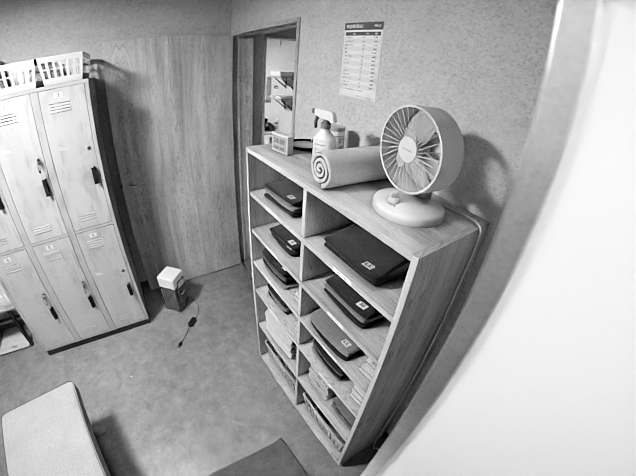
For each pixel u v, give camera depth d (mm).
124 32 1462
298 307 1207
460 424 325
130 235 2185
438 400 341
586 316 187
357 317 933
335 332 1120
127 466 1210
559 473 230
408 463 439
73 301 1649
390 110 973
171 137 1938
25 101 1015
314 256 1089
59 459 830
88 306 1736
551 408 227
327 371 1210
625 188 144
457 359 290
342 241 944
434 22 720
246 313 2345
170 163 2028
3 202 1138
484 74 664
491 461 302
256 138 2456
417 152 705
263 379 1853
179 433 1449
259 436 1513
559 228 189
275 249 1280
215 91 1951
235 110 2148
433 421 360
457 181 842
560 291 200
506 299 240
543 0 464
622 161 140
